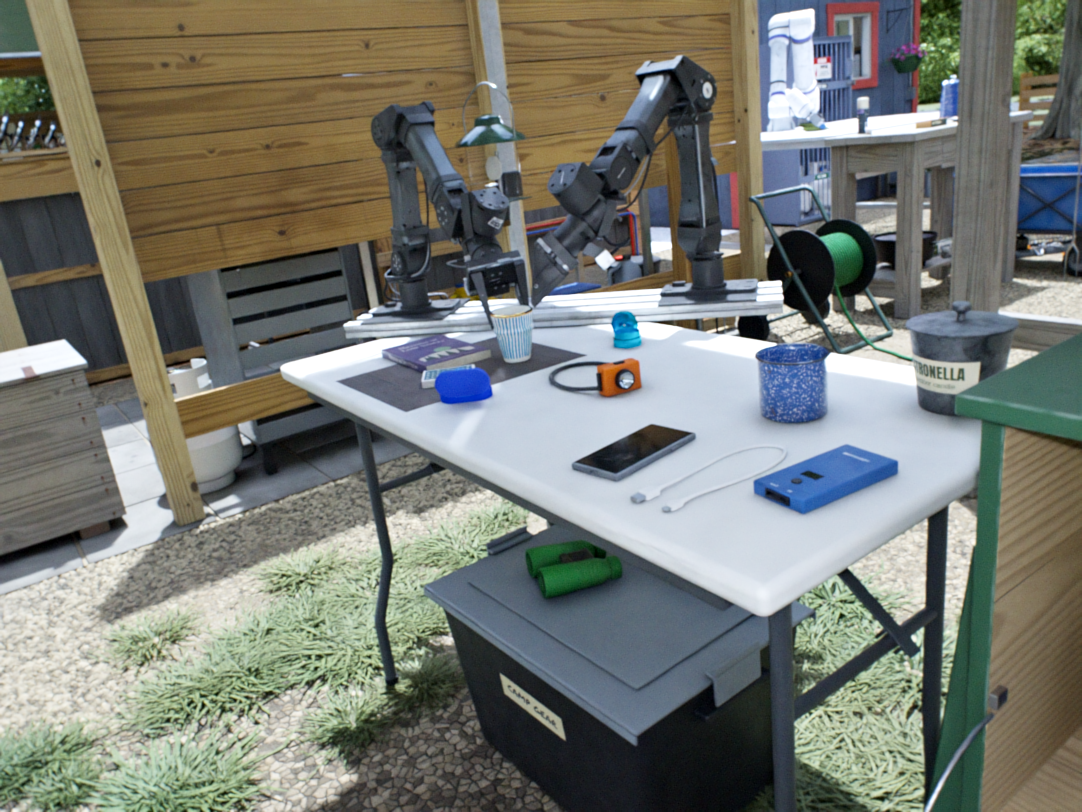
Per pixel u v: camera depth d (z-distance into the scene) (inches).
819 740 59.48
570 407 47.33
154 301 195.49
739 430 41.05
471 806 58.83
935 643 43.92
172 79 102.58
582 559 58.87
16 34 168.73
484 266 57.89
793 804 38.35
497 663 56.83
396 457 125.32
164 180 104.22
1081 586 31.02
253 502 115.10
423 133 62.83
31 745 69.28
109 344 191.67
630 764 46.93
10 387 101.25
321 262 121.96
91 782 64.23
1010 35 78.85
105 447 108.75
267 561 97.85
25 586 99.12
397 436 51.68
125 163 101.36
